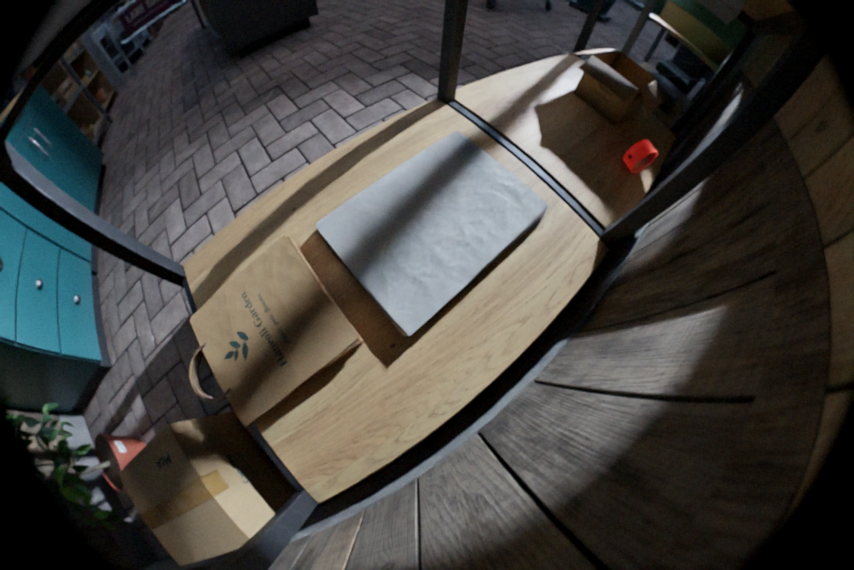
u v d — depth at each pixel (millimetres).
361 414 418
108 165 884
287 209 563
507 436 331
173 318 613
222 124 931
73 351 313
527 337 479
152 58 1606
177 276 468
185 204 769
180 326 607
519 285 517
